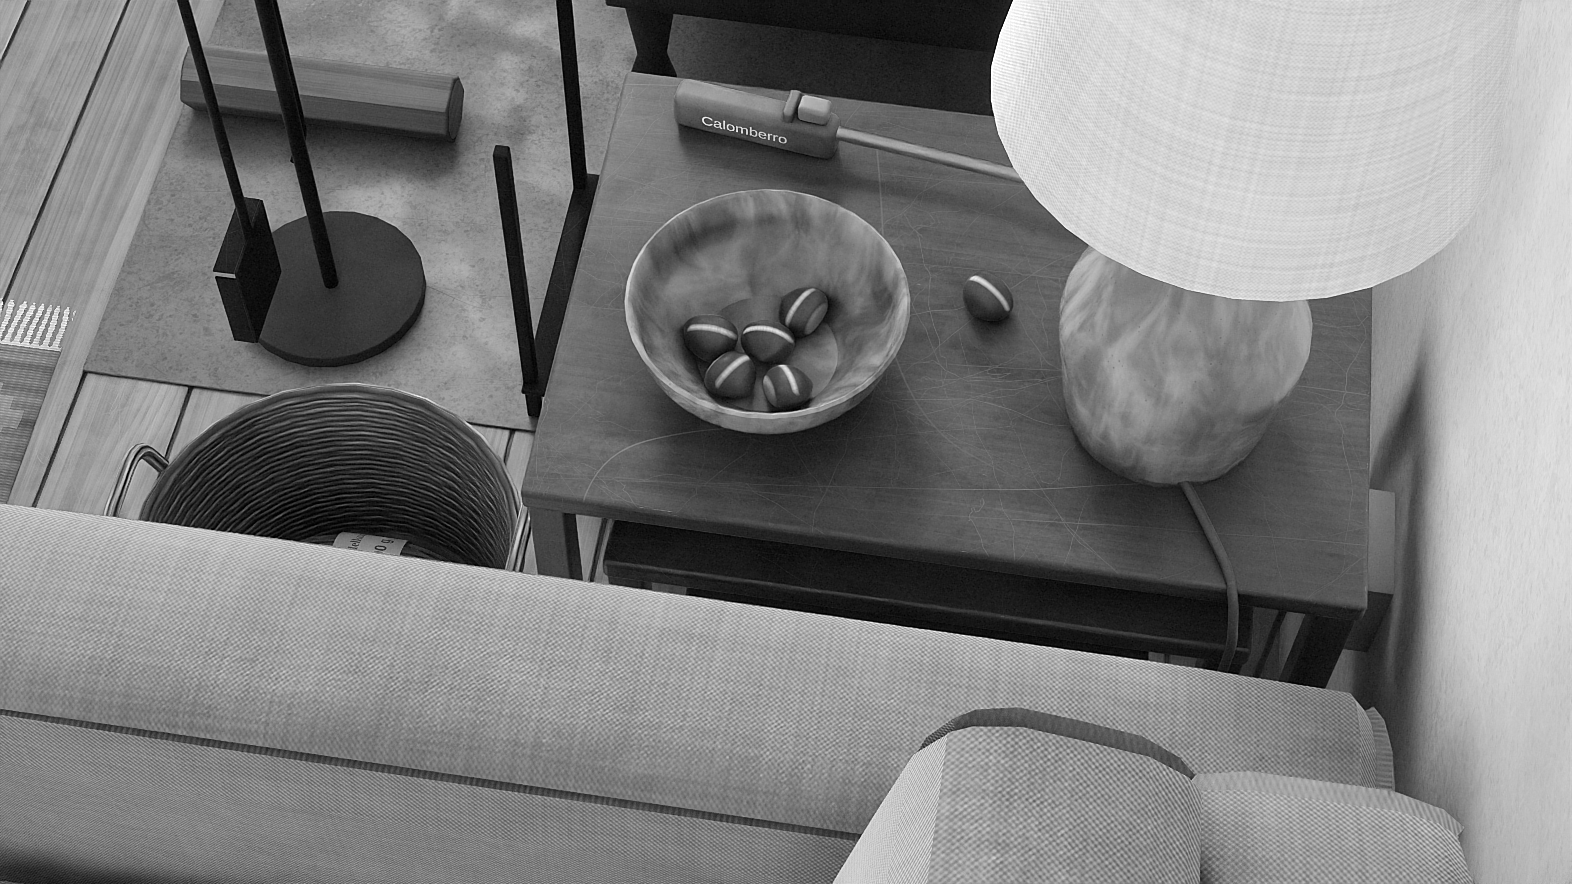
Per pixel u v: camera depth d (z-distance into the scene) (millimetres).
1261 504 1403
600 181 1532
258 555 1314
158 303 2163
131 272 2182
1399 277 1688
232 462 1891
